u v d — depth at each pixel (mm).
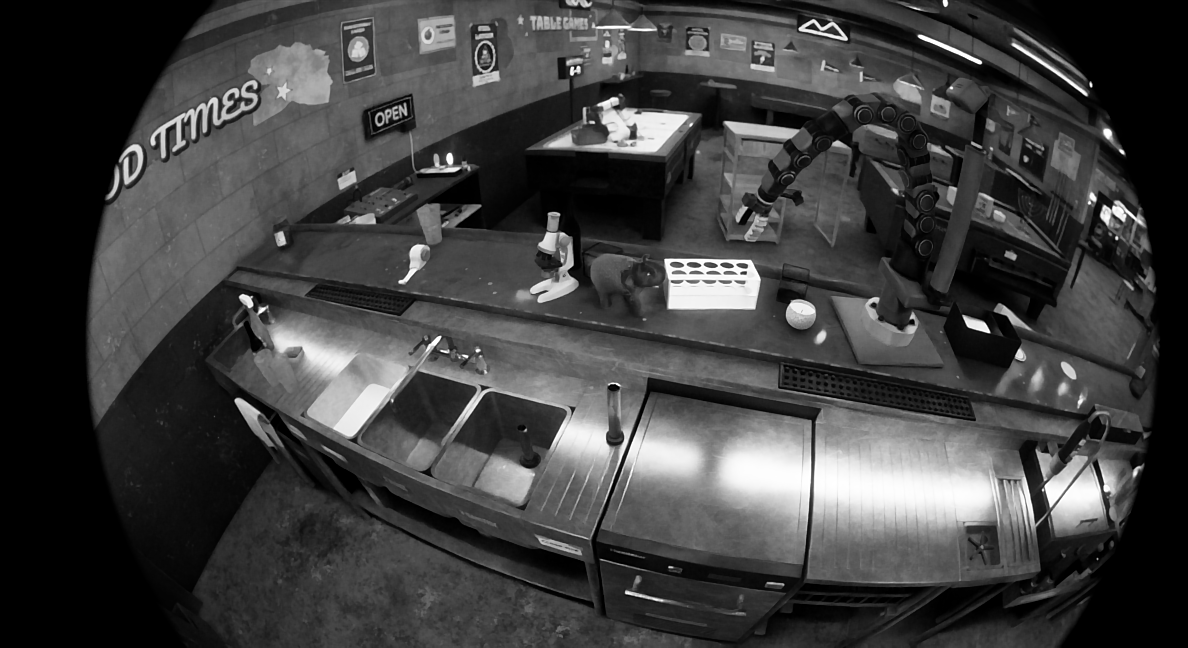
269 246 1631
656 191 3349
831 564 843
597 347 1065
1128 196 3918
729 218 3647
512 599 1502
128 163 657
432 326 1117
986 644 1018
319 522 1659
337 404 1345
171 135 865
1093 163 2359
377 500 1560
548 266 1121
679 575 944
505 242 1447
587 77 5282
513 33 3371
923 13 2759
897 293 906
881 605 967
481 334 1079
